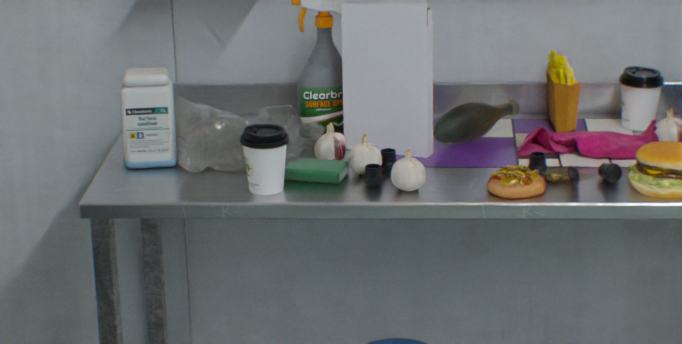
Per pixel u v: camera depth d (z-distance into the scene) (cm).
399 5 275.3
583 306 320.3
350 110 285.6
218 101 309.4
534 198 262.4
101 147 315.7
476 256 318.2
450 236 317.2
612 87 303.2
